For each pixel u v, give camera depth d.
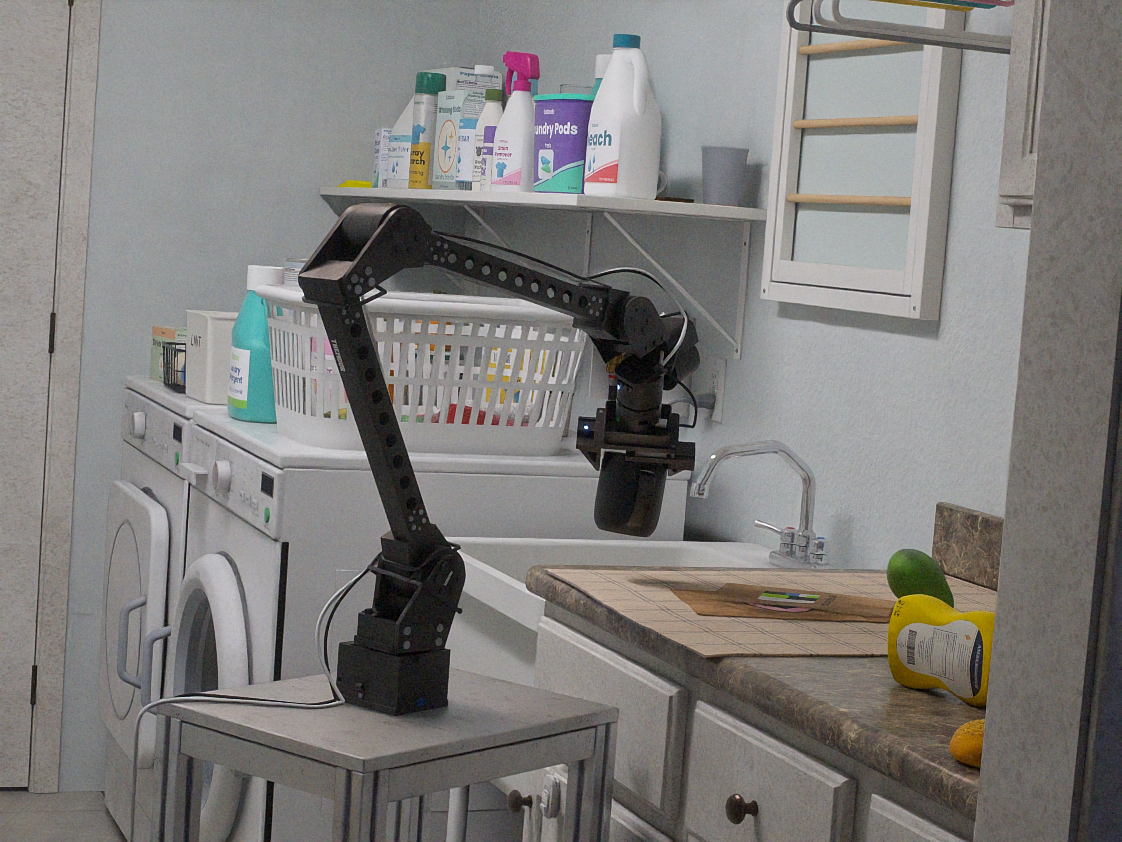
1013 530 1.651
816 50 3.537
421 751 2.324
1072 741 1.569
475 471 3.596
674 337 2.740
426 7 5.149
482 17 5.180
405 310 3.548
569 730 2.520
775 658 2.405
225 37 4.990
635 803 2.643
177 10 4.945
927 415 3.228
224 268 5.046
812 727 2.180
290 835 3.549
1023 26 2.434
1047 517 1.610
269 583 3.524
